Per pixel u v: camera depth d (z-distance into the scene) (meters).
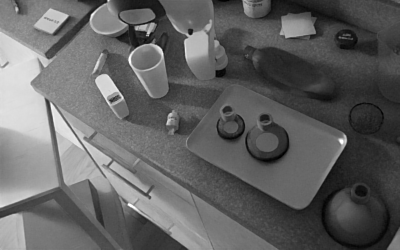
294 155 1.033
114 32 1.270
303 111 1.092
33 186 1.185
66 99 1.232
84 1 1.440
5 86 1.384
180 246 1.926
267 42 1.219
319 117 1.076
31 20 1.435
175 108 1.158
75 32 1.406
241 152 1.059
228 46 1.235
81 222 1.343
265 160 1.031
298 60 1.148
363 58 1.142
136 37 1.169
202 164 1.063
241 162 1.046
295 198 0.980
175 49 1.260
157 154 1.097
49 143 1.247
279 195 0.990
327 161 1.012
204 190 1.028
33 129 1.281
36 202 1.201
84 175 2.182
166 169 1.073
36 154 1.236
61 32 1.385
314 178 0.997
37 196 1.178
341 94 1.099
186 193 1.208
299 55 1.180
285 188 0.996
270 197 0.994
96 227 1.394
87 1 1.438
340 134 1.024
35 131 1.277
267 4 1.241
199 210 1.254
